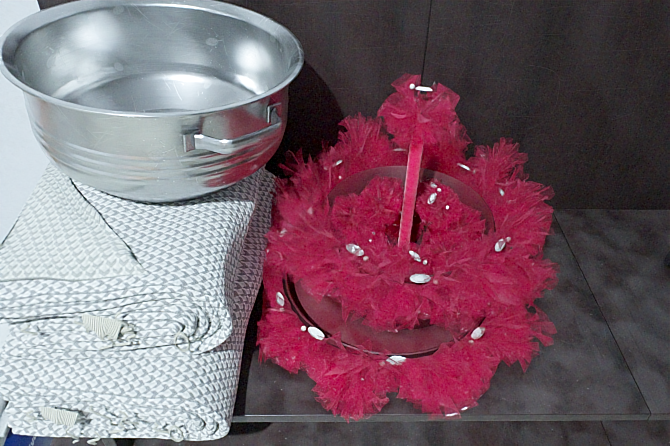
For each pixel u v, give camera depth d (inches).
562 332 35.25
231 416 28.50
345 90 40.17
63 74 31.89
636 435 35.90
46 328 25.46
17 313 24.27
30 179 45.96
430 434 35.70
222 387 28.13
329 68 39.08
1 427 40.11
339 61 38.77
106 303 24.67
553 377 32.70
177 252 26.17
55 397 27.06
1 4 36.75
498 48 38.35
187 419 28.53
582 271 39.46
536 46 38.31
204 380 27.14
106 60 34.02
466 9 36.63
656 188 46.23
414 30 37.46
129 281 24.78
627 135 42.94
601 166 44.74
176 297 25.09
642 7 36.73
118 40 33.83
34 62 29.17
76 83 32.98
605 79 39.95
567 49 38.48
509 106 41.20
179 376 26.65
